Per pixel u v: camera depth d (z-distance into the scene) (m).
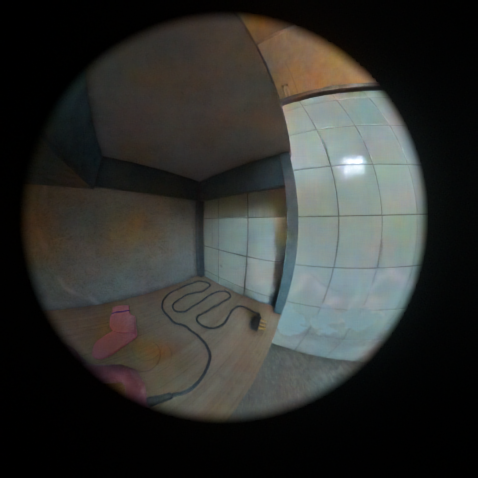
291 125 0.229
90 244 0.137
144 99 0.065
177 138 0.176
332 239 0.173
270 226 0.302
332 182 0.172
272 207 0.299
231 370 0.058
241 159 0.277
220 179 0.372
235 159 0.279
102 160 0.142
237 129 0.161
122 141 0.130
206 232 0.508
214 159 0.280
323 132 0.161
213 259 0.469
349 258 0.131
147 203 0.301
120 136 0.114
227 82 0.065
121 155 0.174
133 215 0.260
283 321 0.220
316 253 0.201
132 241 0.253
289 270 0.201
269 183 0.250
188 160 0.277
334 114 0.113
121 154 0.170
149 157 0.225
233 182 0.331
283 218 0.275
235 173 0.326
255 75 0.050
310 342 0.122
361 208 0.115
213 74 0.052
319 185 0.200
